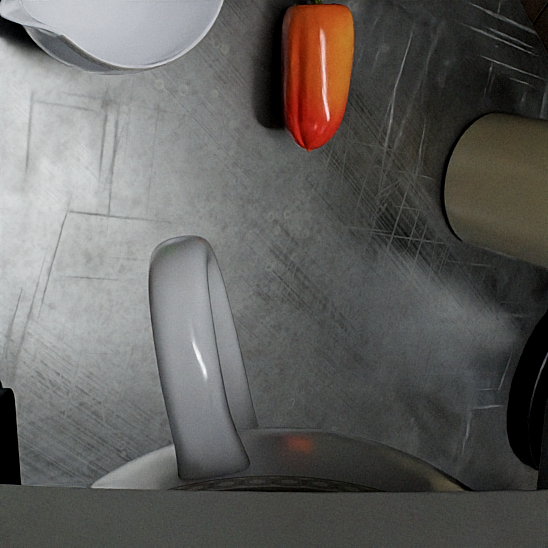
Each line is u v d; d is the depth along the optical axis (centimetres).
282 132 49.0
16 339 42.9
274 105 48.2
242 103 47.0
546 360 68.1
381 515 5.0
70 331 44.5
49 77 40.3
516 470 72.8
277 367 53.4
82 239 43.6
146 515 5.0
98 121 42.4
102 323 45.5
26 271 42.2
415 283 58.7
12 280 41.9
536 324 68.5
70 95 41.2
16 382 43.4
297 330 53.6
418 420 62.8
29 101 40.0
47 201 41.9
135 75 42.9
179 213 46.5
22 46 39.1
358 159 52.8
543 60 60.8
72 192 42.6
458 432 66.2
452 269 60.6
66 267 43.5
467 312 62.8
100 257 44.4
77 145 42.1
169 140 45.0
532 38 59.5
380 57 51.7
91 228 43.7
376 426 60.3
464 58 56.0
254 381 52.6
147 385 48.2
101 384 46.4
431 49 54.0
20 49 39.1
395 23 51.7
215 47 45.1
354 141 52.3
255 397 53.0
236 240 49.1
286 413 54.9
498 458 70.6
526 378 67.6
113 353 46.4
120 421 47.8
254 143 48.1
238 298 50.3
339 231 53.4
